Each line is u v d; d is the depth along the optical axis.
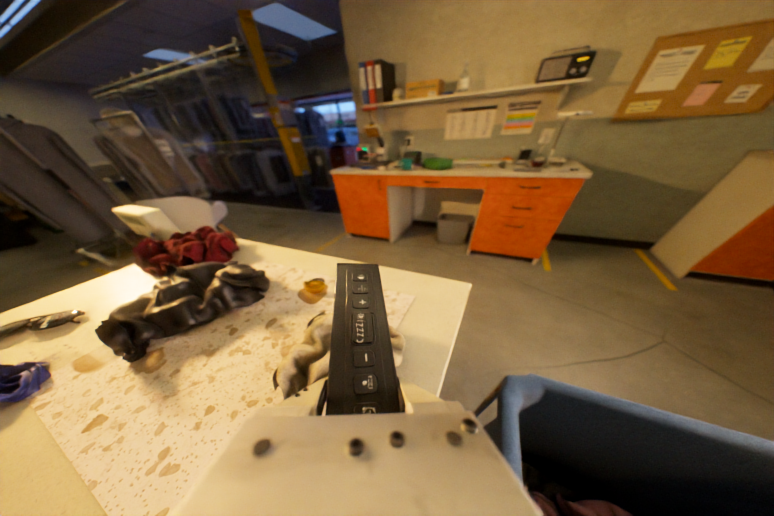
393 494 0.064
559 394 0.396
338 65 3.919
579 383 0.970
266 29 3.019
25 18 2.541
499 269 1.761
